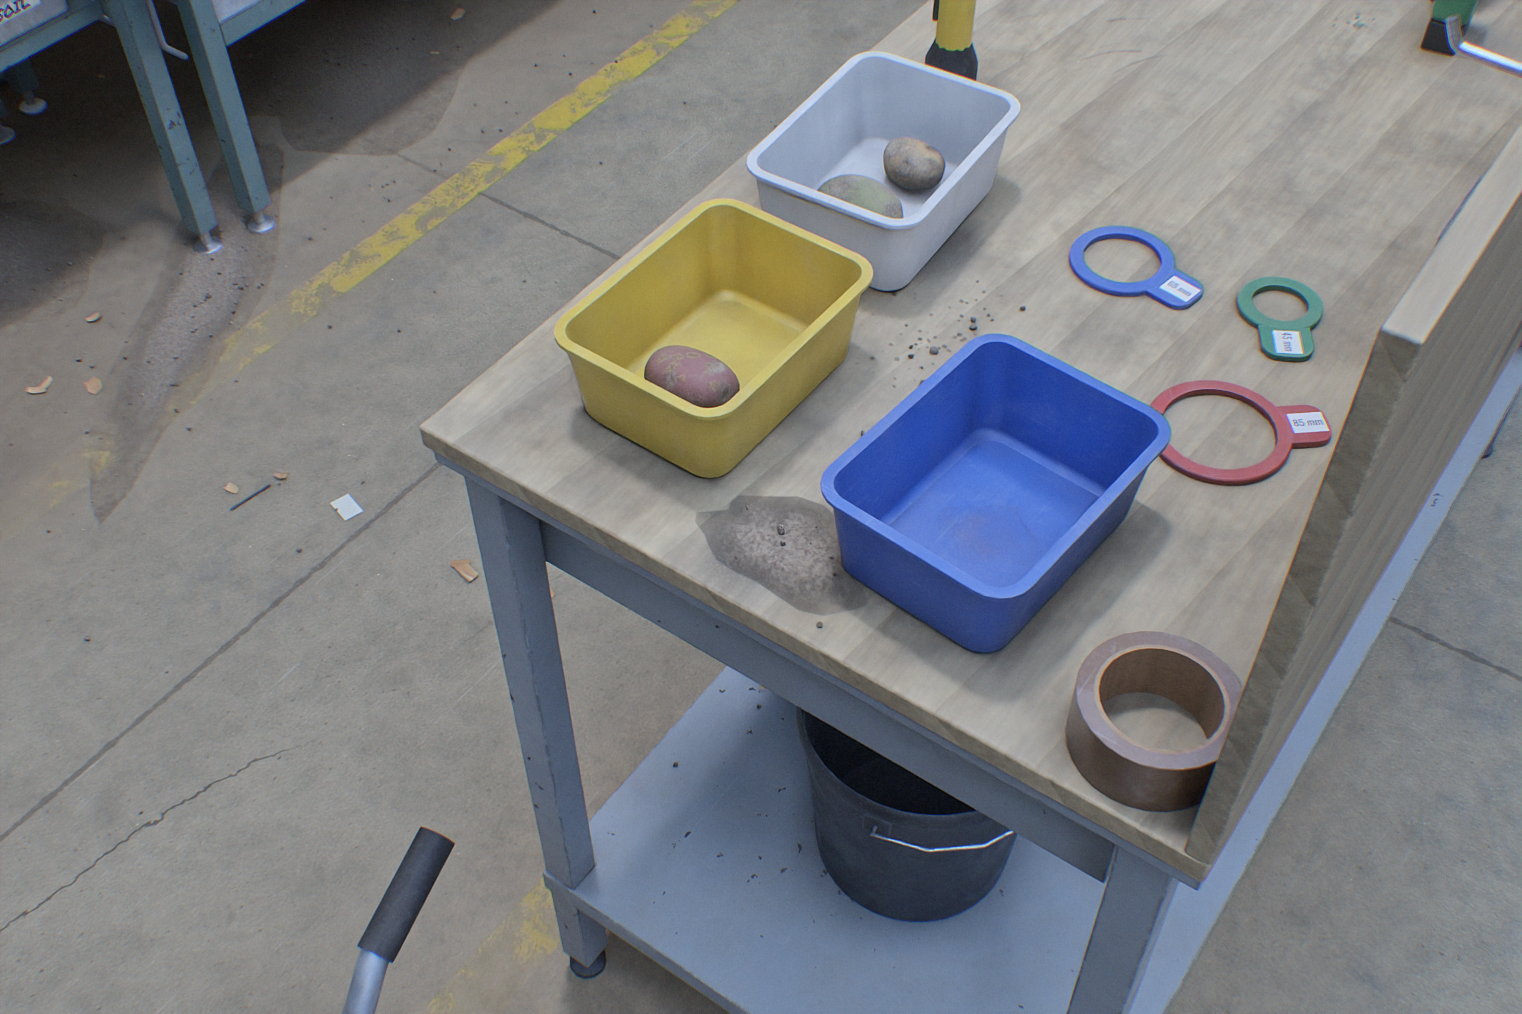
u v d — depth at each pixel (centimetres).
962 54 146.4
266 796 203.5
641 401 113.8
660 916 167.6
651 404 113.2
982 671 105.0
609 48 320.2
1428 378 73.1
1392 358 65.4
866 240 126.9
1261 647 80.7
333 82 311.7
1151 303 129.6
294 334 262.9
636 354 124.7
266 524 234.8
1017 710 102.9
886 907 165.0
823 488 104.6
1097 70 152.5
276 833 199.9
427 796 203.3
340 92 309.5
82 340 262.3
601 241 278.8
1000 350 114.7
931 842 151.5
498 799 202.9
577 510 115.0
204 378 255.9
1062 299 130.1
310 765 206.6
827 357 121.2
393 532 233.5
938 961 164.0
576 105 306.8
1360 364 124.5
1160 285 130.2
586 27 325.3
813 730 164.5
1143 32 156.8
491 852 197.8
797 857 172.2
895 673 104.9
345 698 213.7
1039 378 113.9
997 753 101.2
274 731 210.2
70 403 252.3
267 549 231.6
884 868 158.0
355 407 251.3
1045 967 163.4
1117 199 138.9
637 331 123.6
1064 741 101.3
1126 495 109.0
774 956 164.5
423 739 209.1
